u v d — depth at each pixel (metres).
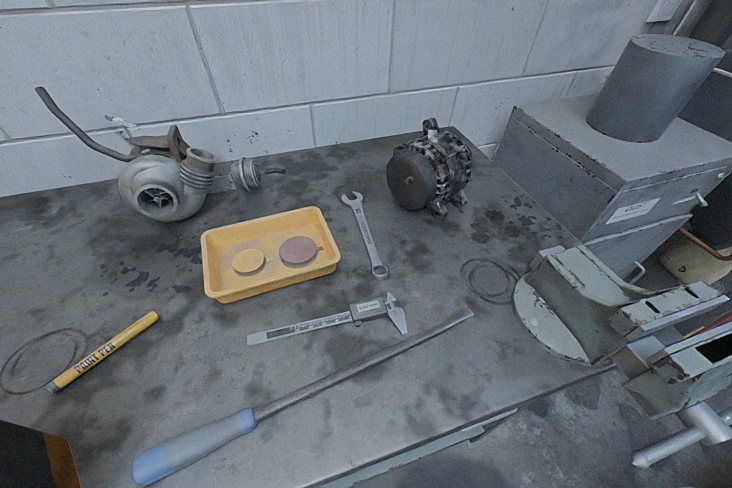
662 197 0.746
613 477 1.090
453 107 0.881
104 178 0.722
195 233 0.596
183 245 0.575
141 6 0.540
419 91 0.814
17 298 0.496
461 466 1.106
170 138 0.567
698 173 0.717
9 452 0.286
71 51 0.551
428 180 0.556
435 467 1.103
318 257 0.555
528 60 0.847
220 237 0.555
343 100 0.769
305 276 0.510
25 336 0.453
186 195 0.579
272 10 0.597
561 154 0.770
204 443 0.344
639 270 1.708
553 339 0.443
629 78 0.686
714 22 0.750
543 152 0.819
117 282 0.519
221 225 0.612
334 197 0.673
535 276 0.486
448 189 0.587
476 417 0.390
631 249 0.893
